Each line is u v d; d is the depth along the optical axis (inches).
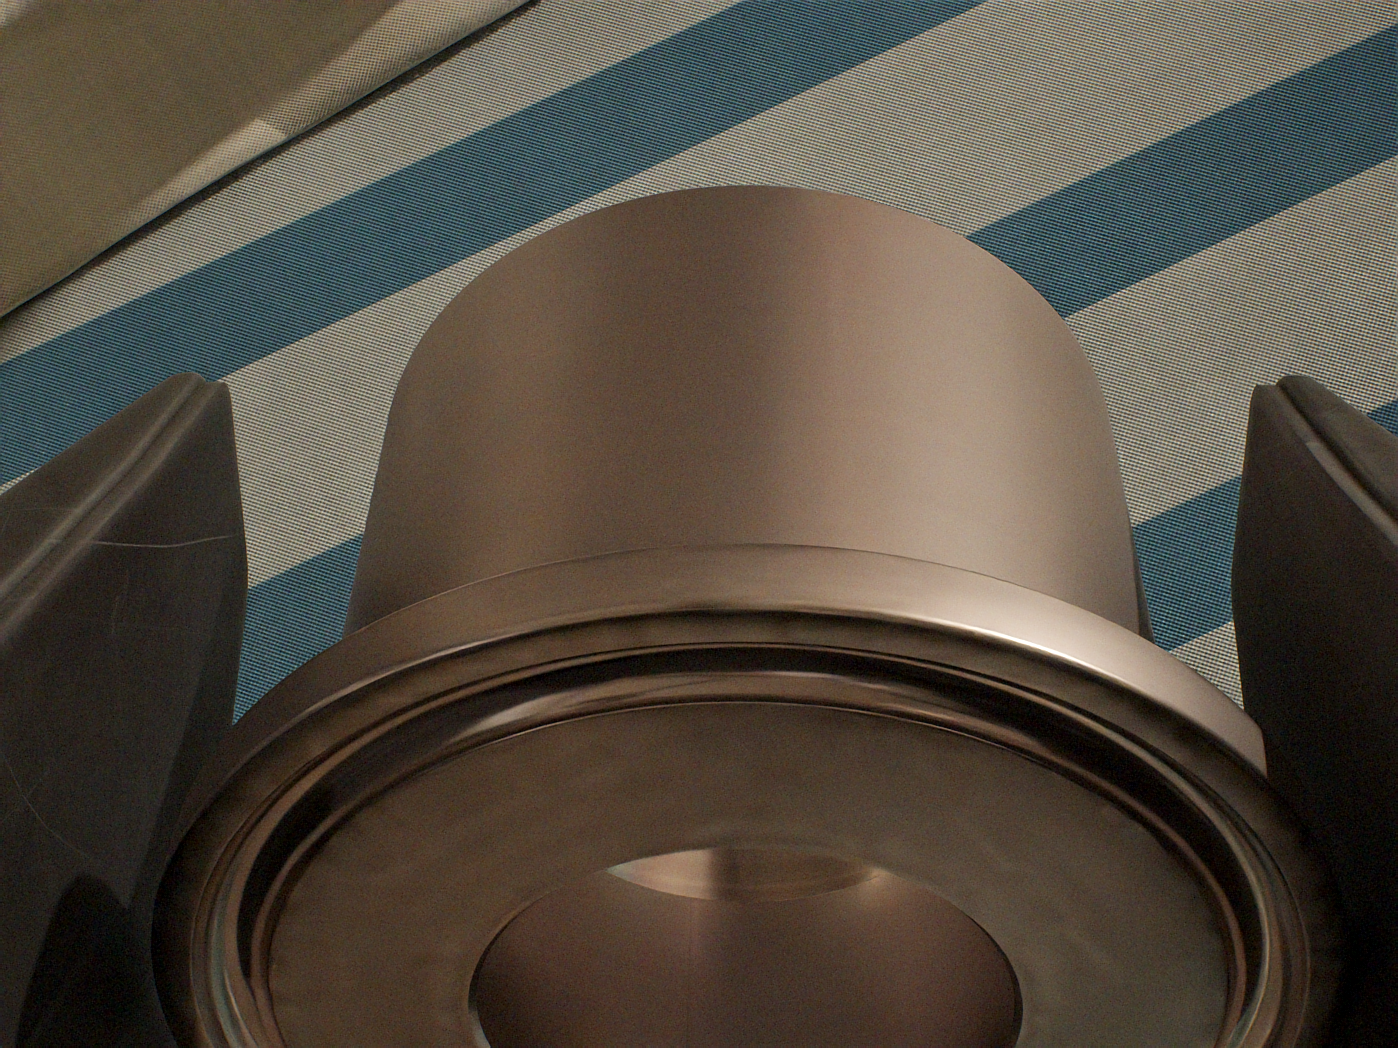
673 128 11.89
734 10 12.01
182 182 12.03
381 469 3.90
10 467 11.88
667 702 2.81
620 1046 3.76
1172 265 11.40
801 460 3.20
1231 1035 3.44
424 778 2.93
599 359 3.46
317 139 12.12
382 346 11.80
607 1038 3.76
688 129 11.88
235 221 12.06
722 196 3.74
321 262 11.95
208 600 3.74
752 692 2.81
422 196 11.97
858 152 11.74
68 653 3.04
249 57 12.20
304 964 3.26
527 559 3.15
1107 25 11.74
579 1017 3.74
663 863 4.25
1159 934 3.15
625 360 3.43
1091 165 11.57
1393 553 3.08
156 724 3.44
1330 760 3.37
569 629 2.70
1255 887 3.15
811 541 3.06
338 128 12.12
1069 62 11.72
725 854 4.30
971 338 3.60
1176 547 11.07
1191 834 3.05
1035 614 2.77
